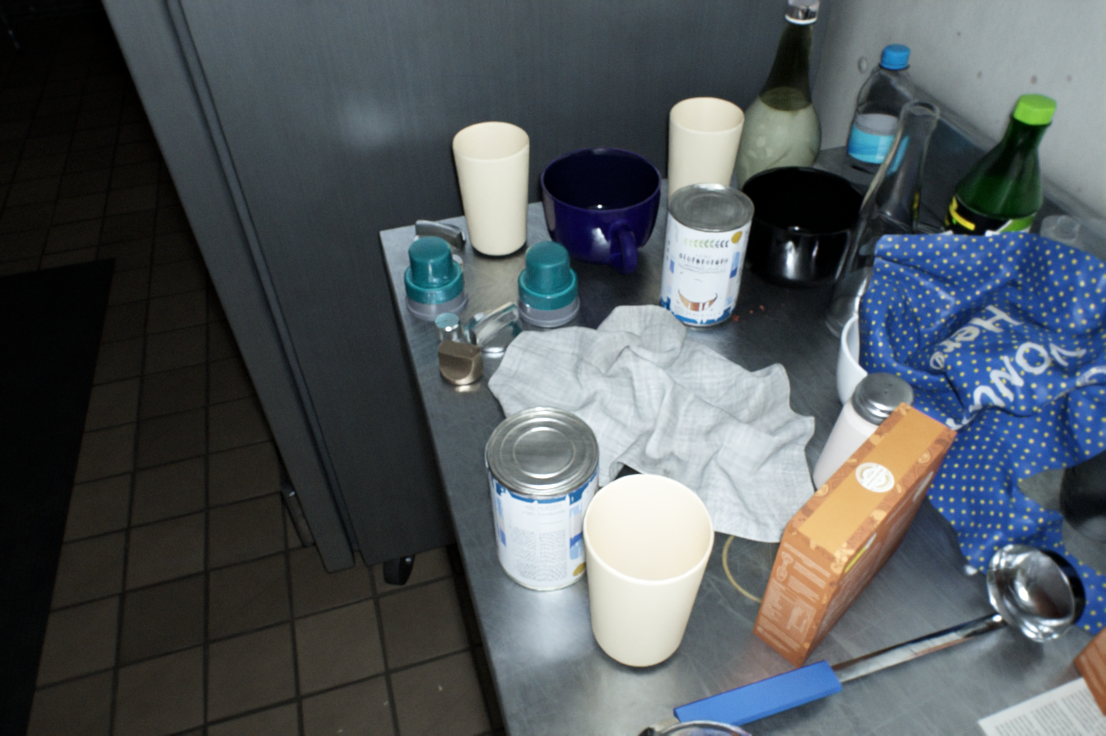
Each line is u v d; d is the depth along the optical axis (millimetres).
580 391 703
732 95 1024
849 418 568
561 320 765
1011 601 550
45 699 1435
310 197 948
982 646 533
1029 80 760
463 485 636
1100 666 499
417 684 1441
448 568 1610
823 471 608
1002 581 553
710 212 709
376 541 1428
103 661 1483
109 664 1479
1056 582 532
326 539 1387
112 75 3274
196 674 1462
